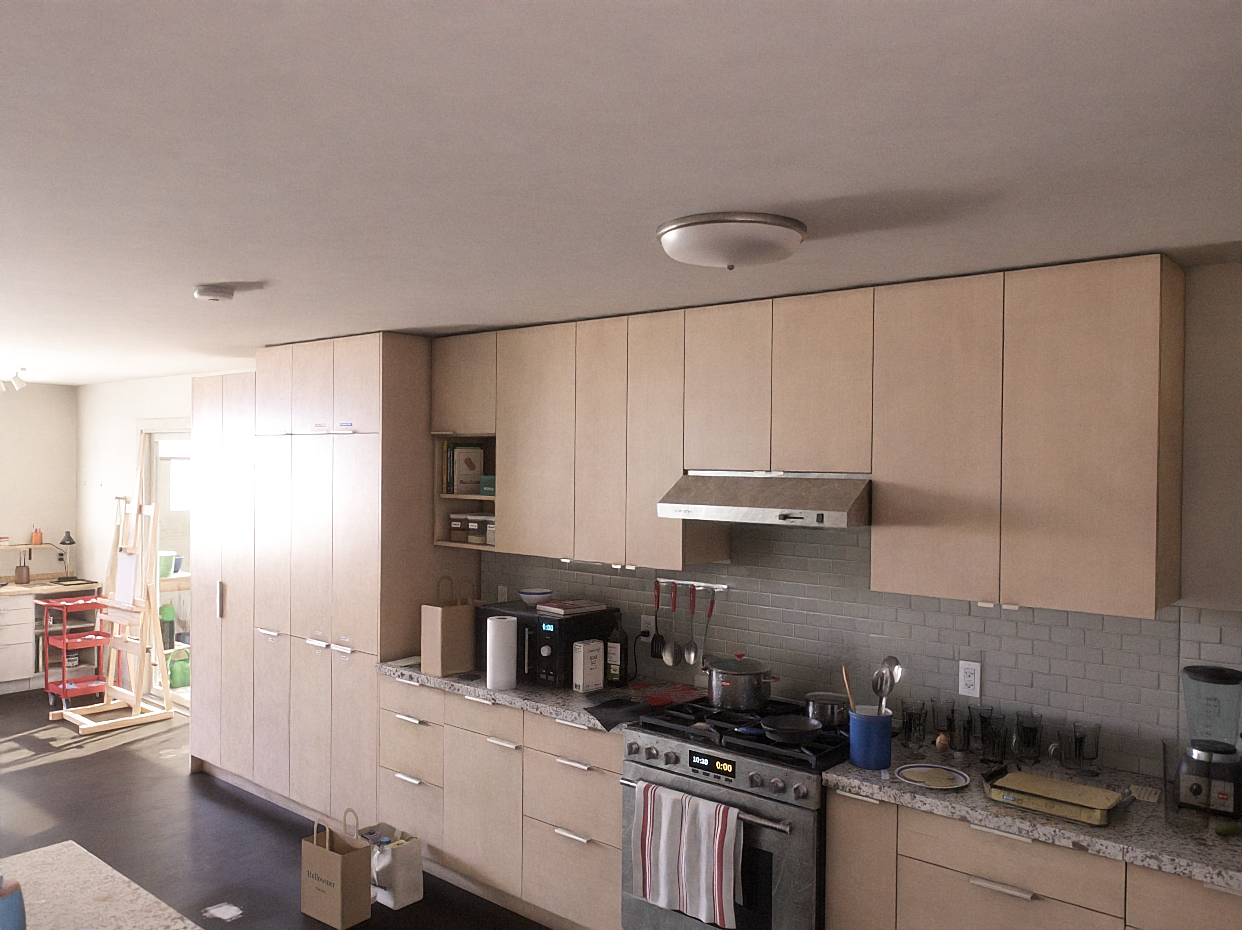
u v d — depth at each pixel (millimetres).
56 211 2321
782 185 2042
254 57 1413
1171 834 2447
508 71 1455
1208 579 2810
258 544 5101
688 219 2302
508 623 3912
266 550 5049
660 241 2477
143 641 6644
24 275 3158
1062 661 3063
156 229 2496
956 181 2000
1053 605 2774
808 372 3287
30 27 1321
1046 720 3094
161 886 4132
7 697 7310
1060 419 2760
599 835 3533
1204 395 2816
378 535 4412
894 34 1316
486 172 1970
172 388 7069
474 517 4513
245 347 5187
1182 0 1212
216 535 5394
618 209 2251
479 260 2847
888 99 1552
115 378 7382
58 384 8076
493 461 4792
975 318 2918
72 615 8164
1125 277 2650
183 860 4399
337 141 1786
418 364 4548
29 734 6352
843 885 2897
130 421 7533
